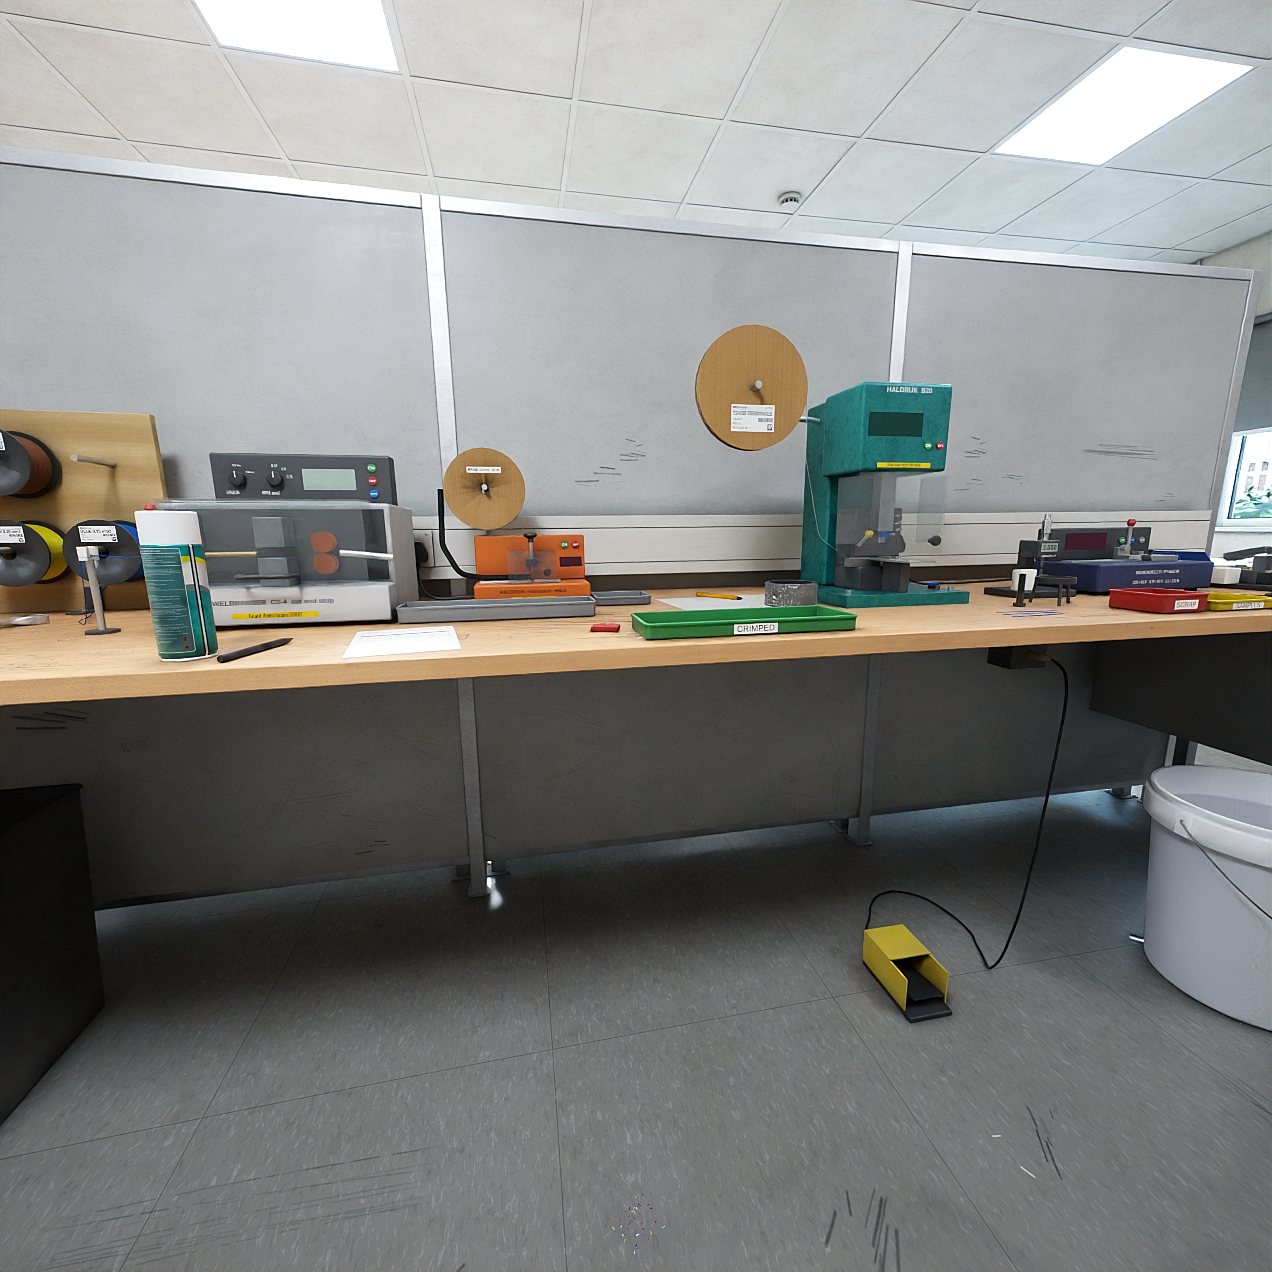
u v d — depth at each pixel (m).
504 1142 0.976
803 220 3.071
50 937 1.126
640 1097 1.049
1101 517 1.758
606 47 1.968
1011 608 1.128
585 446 1.469
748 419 1.138
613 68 2.056
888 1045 1.149
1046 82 2.160
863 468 1.159
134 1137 0.998
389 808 1.537
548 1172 0.931
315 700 1.450
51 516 1.190
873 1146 0.965
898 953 1.271
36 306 1.203
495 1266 0.816
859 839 1.856
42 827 1.107
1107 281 1.677
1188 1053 1.134
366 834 1.537
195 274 1.245
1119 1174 0.927
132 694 0.684
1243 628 1.011
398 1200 0.897
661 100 2.208
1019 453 1.722
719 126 2.352
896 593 1.183
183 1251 0.842
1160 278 1.710
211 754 1.424
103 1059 1.145
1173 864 1.266
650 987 1.296
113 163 1.183
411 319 1.340
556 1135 0.986
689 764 1.691
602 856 1.813
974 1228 0.856
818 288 1.515
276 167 2.600
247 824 1.471
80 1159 0.967
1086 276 1.661
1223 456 1.866
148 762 1.399
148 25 1.889
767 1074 1.090
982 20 1.889
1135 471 1.815
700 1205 0.884
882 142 2.462
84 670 0.696
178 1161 0.959
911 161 2.597
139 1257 0.837
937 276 1.574
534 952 1.407
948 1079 1.080
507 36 1.923
